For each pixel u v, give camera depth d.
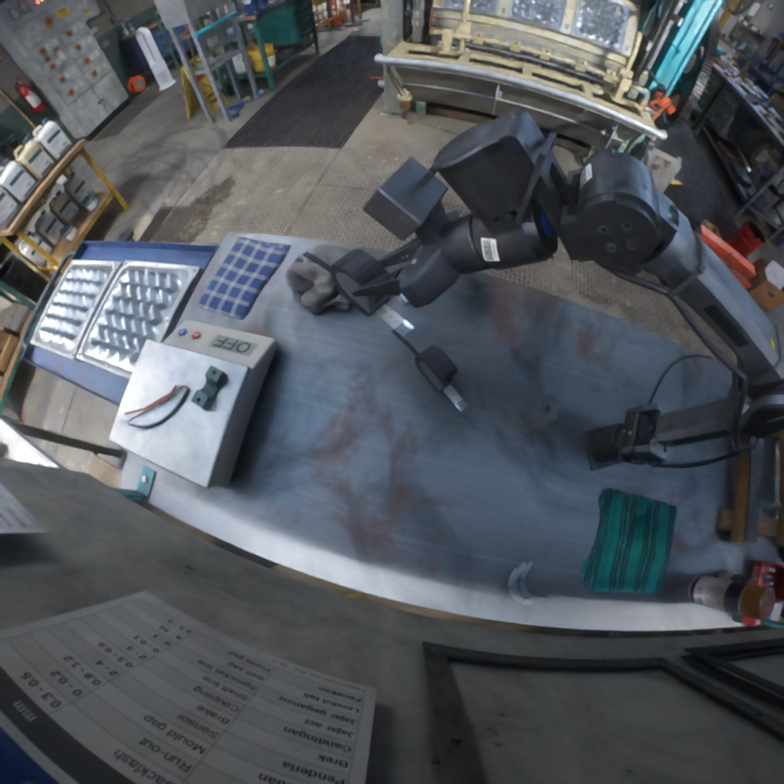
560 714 0.190
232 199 1.932
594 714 0.185
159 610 0.182
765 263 1.566
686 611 0.497
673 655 0.304
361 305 0.432
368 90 2.343
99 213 1.752
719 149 2.074
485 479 0.598
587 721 0.175
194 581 0.299
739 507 0.519
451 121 2.153
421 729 0.164
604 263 0.199
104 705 0.078
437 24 1.338
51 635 0.095
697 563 0.527
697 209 1.979
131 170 2.182
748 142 1.867
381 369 0.657
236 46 2.149
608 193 0.155
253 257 0.733
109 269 0.810
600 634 1.207
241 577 0.370
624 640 0.385
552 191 0.182
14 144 1.689
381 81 2.080
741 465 0.546
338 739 0.120
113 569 0.231
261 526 0.579
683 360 0.658
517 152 0.164
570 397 0.637
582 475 0.595
